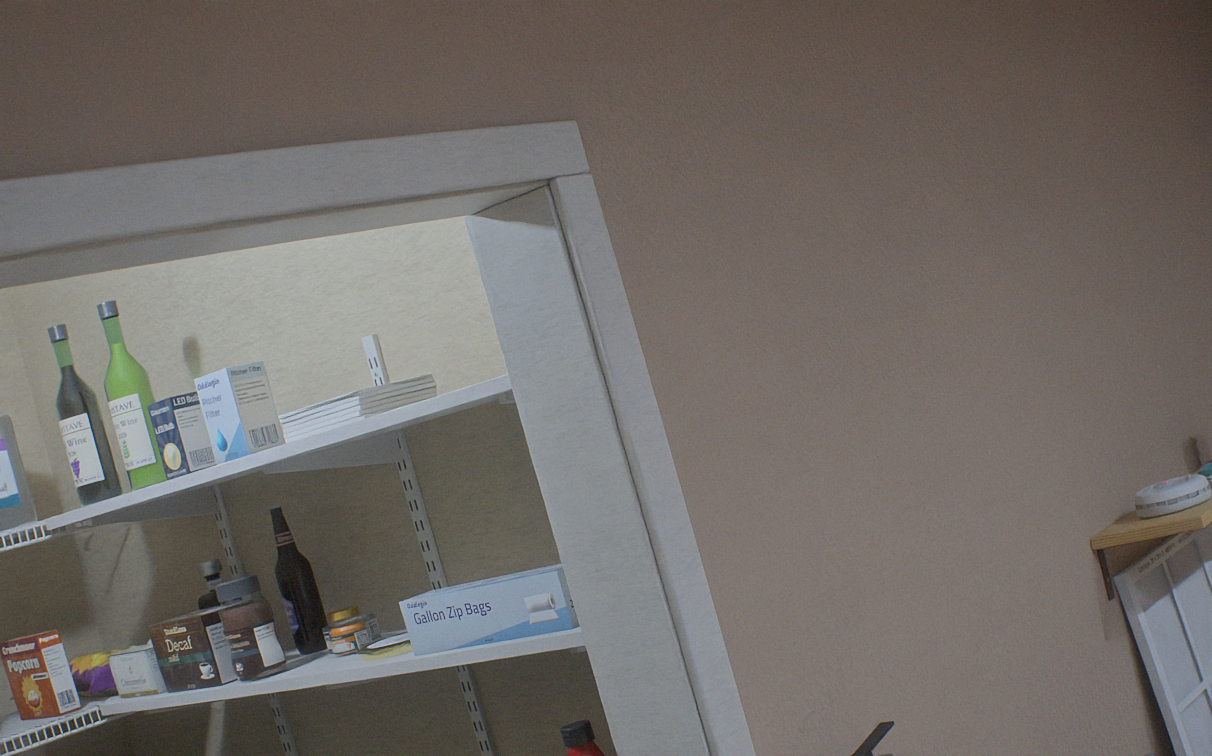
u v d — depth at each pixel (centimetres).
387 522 275.0
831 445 222.7
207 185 155.9
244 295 287.5
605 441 193.4
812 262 228.5
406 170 175.1
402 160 175.0
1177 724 272.3
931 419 242.5
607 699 199.7
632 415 192.7
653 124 209.5
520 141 188.8
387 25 179.6
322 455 257.1
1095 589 270.0
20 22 145.7
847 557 220.1
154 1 157.4
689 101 216.1
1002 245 270.2
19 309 331.6
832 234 233.6
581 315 192.5
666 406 199.8
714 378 207.5
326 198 166.3
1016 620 249.0
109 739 329.5
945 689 231.0
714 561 200.2
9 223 139.5
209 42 161.4
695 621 193.1
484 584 225.5
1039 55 297.8
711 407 205.9
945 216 258.3
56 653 283.2
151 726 327.4
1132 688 273.5
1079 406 278.7
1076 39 312.4
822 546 216.6
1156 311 311.9
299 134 167.5
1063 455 270.7
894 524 229.8
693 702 192.3
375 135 175.0
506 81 191.5
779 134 229.5
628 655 196.6
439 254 258.2
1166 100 341.1
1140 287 308.5
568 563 199.9
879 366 235.2
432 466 266.6
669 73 214.3
